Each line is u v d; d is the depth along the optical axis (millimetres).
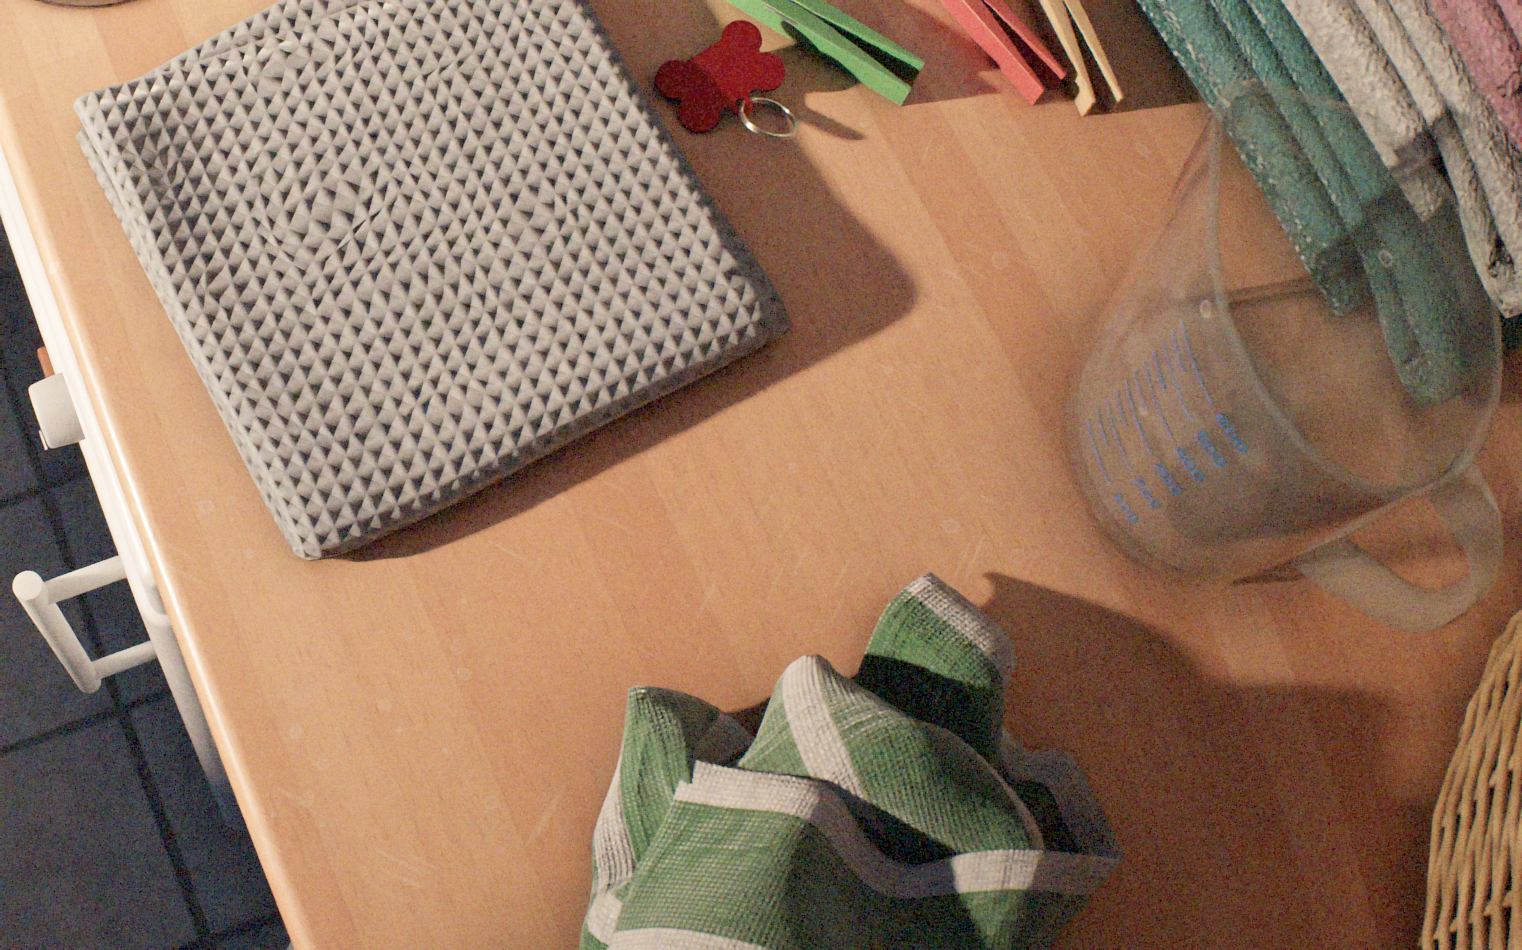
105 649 1334
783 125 480
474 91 472
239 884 1254
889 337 452
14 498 1388
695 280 445
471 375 436
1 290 1466
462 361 438
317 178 461
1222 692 405
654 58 490
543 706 412
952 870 357
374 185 460
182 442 442
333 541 421
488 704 412
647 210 456
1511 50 336
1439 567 415
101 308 459
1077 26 485
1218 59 469
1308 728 398
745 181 473
